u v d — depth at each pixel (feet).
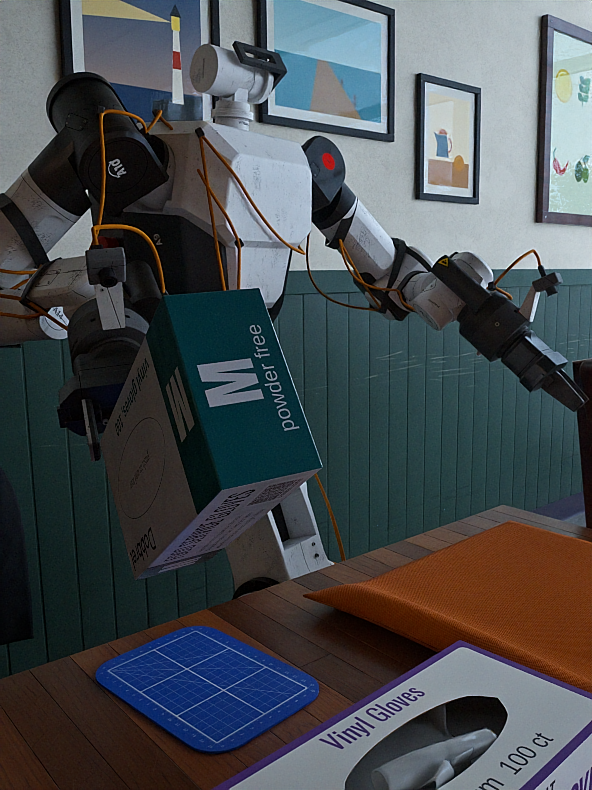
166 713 1.890
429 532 3.222
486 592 2.591
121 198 3.055
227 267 3.367
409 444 8.255
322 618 2.428
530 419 9.781
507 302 3.531
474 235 8.561
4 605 4.919
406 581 2.686
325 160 4.011
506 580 2.689
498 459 9.413
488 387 9.093
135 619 6.243
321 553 3.728
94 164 2.864
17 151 5.162
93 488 5.852
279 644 2.259
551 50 8.968
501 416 9.347
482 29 8.229
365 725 1.471
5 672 5.554
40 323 2.789
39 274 2.698
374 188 7.440
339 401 7.478
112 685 2.023
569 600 2.513
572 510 10.798
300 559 3.595
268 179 3.379
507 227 8.956
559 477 10.450
